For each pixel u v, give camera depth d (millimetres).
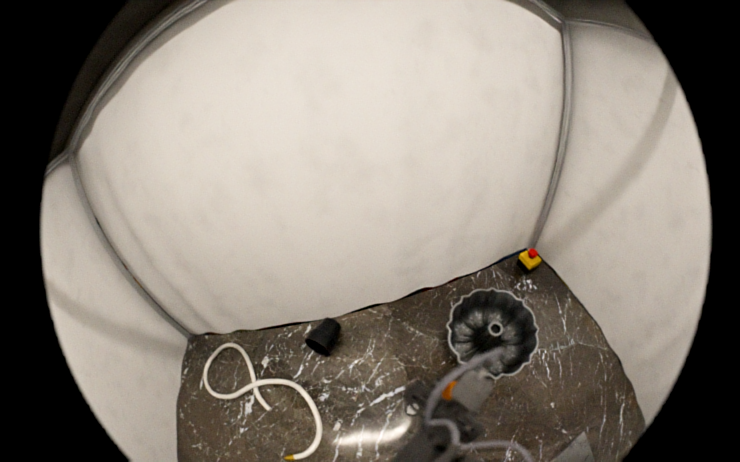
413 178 420
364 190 408
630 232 251
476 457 230
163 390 276
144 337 312
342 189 397
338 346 542
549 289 547
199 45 158
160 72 145
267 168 328
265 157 316
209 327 555
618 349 241
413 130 359
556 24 208
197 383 395
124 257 296
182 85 187
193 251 375
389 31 237
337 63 260
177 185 283
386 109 321
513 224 608
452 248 576
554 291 534
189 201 311
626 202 255
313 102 288
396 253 526
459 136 381
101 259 203
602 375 230
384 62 270
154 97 167
